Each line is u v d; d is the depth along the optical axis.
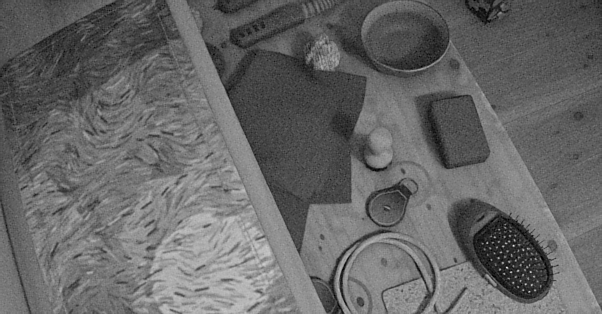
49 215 0.314
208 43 0.704
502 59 1.566
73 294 0.306
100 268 0.309
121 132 0.323
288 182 0.700
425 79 0.752
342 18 0.769
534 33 1.584
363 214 0.719
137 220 0.313
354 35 0.764
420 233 0.715
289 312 0.304
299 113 0.726
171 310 0.305
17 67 0.333
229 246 0.311
